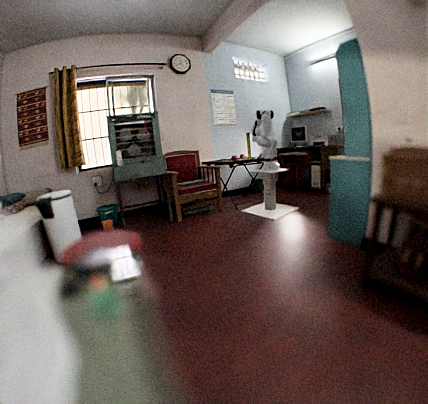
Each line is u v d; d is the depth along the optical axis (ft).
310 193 9.662
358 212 3.959
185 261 4.594
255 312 2.792
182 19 6.736
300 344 2.063
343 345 1.845
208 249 5.090
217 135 9.957
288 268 3.808
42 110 6.316
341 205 4.370
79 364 0.765
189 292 3.460
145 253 5.151
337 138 9.323
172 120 8.856
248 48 9.725
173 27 7.288
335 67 8.061
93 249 2.571
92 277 1.613
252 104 10.500
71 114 6.859
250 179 11.314
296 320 2.479
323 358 1.764
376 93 2.890
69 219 4.726
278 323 2.496
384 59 2.426
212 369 1.918
